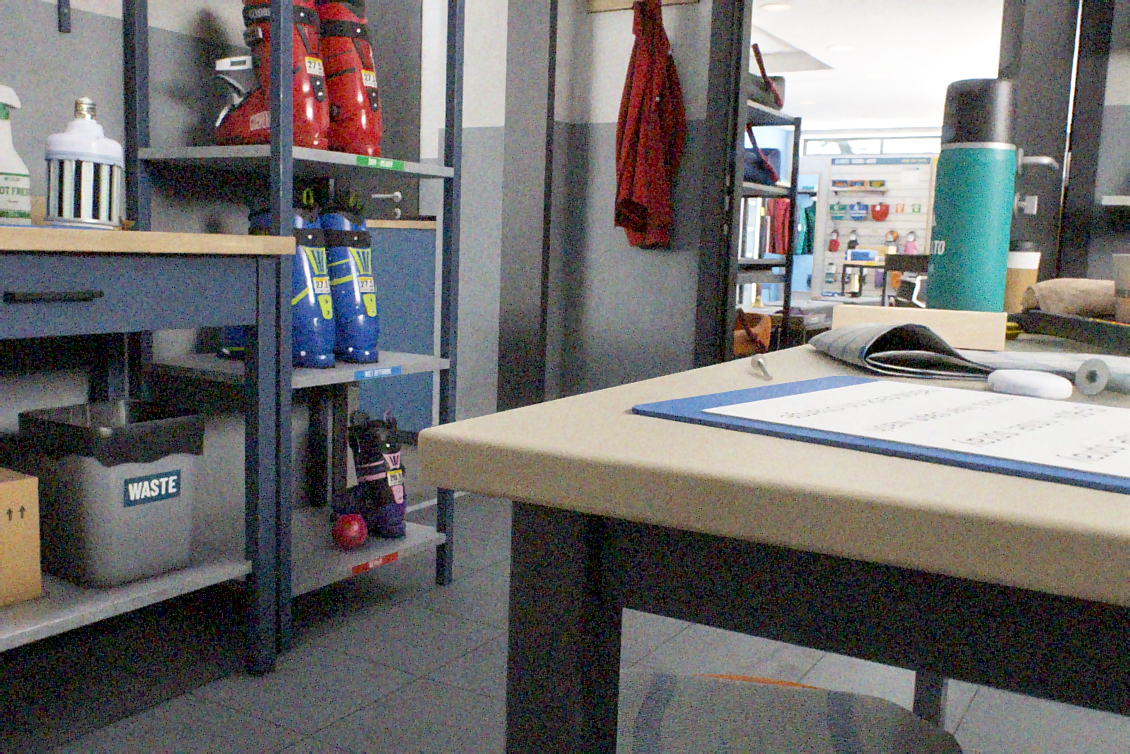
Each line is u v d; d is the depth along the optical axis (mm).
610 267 3662
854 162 13698
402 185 5528
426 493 3456
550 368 3726
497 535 2985
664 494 394
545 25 3499
